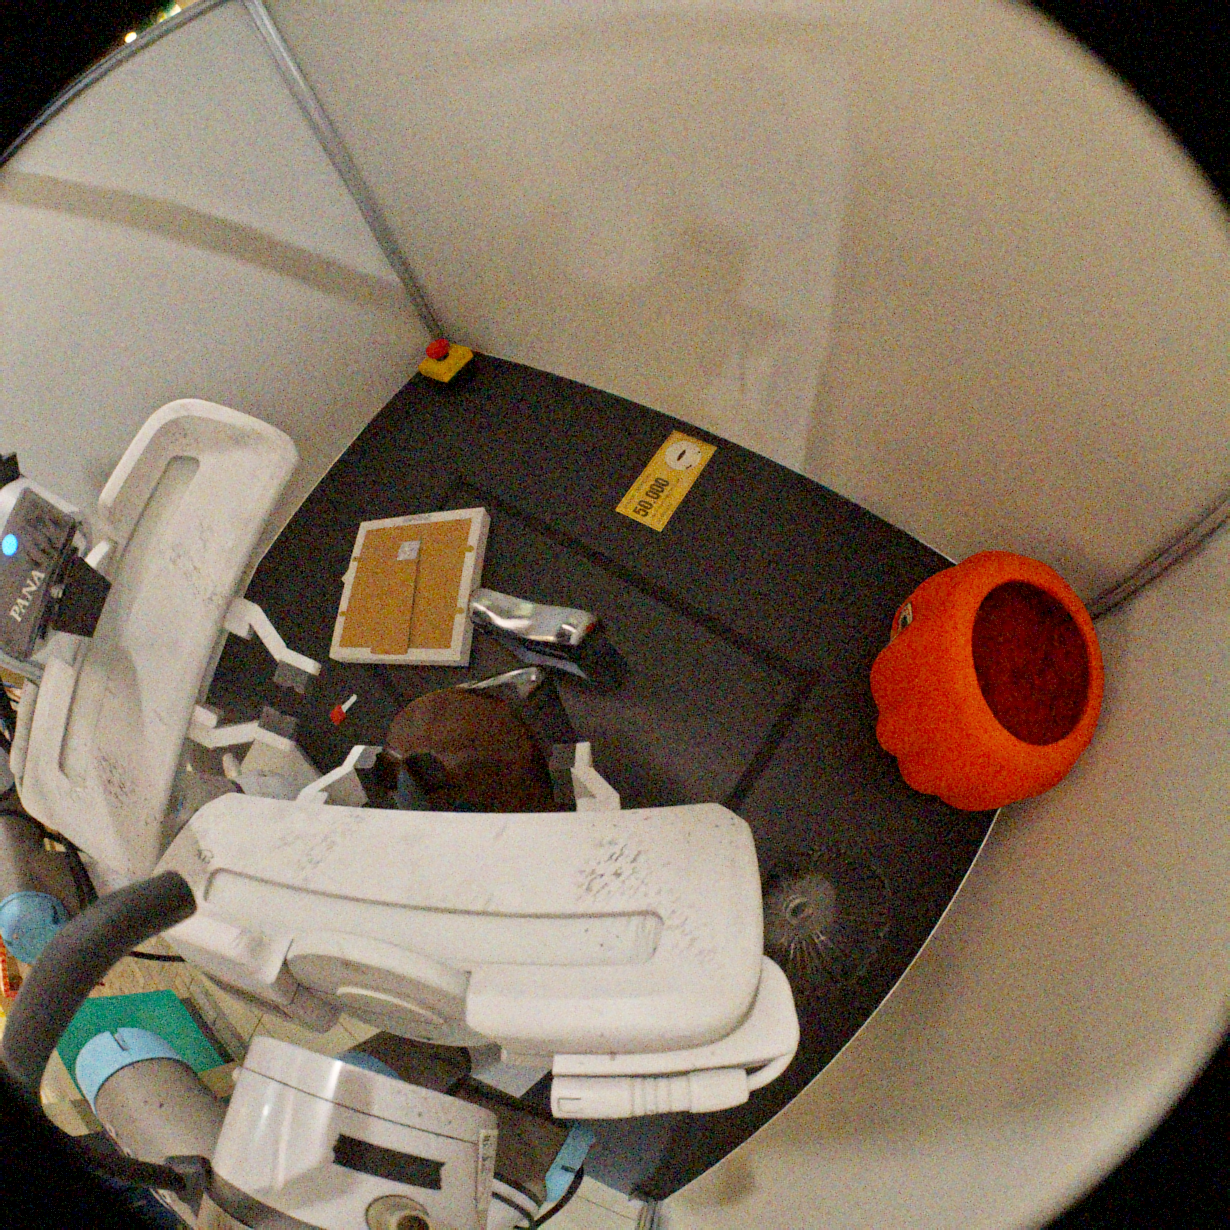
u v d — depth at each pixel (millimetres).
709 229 340
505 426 700
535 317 610
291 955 88
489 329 700
